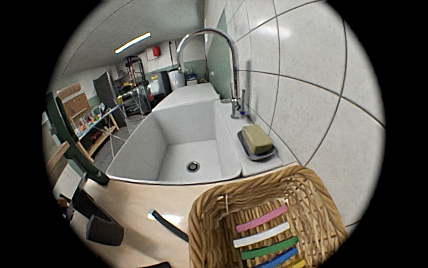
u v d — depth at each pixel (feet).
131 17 1.743
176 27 5.067
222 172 1.764
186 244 0.233
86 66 2.754
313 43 0.195
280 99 0.638
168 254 0.176
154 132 2.024
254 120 1.200
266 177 0.270
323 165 0.296
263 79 0.800
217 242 0.219
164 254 0.172
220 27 1.569
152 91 8.892
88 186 0.347
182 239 0.252
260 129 0.800
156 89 8.856
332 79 0.189
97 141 5.055
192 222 0.185
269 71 0.671
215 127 2.380
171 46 8.111
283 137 0.673
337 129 0.217
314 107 0.346
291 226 0.211
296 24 0.209
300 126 0.479
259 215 0.308
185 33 6.784
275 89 0.668
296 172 0.263
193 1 2.212
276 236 0.204
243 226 0.258
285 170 0.272
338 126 0.210
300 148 0.490
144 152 1.542
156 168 1.795
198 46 8.591
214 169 1.846
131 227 0.244
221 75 2.839
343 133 0.183
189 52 8.900
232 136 1.024
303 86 0.387
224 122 1.272
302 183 0.259
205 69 10.332
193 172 1.818
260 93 0.925
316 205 0.165
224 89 2.798
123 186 0.453
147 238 0.221
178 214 0.357
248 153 0.787
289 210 0.276
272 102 0.754
